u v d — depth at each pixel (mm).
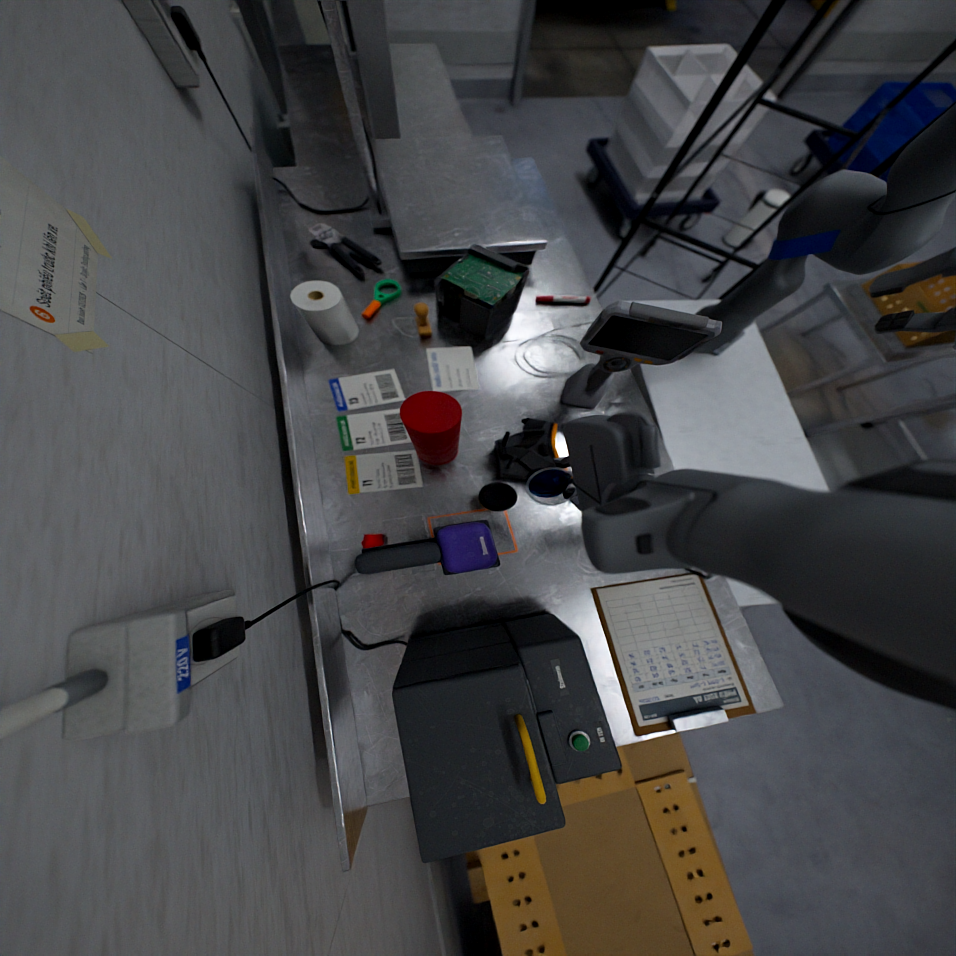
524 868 656
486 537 313
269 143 1043
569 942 631
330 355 620
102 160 345
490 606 510
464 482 565
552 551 540
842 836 1153
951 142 373
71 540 231
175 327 393
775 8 574
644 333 402
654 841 684
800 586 122
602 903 651
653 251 1910
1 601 189
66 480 237
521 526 549
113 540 260
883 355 1258
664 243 1934
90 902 195
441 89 998
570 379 611
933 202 436
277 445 580
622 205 1753
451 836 302
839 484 1549
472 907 1041
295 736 426
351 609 497
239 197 689
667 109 1435
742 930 649
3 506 200
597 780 705
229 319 523
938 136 379
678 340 402
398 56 1033
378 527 534
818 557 117
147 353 340
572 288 703
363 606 499
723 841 1129
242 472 455
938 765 1235
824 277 1933
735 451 767
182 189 482
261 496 488
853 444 1616
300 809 400
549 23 2541
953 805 1201
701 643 509
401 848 683
